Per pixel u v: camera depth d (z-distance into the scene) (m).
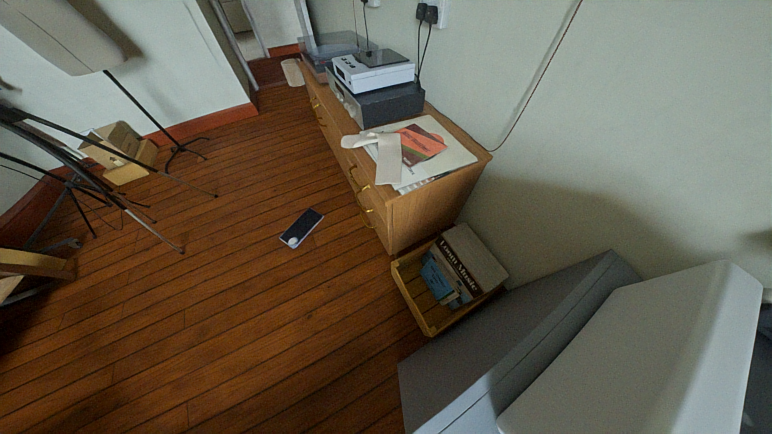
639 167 0.339
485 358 0.347
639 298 0.274
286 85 2.421
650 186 0.334
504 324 0.461
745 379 0.133
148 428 0.641
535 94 0.464
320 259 1.112
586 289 0.371
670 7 0.220
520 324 0.394
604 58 0.319
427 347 0.796
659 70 0.260
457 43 0.597
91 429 0.620
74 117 1.199
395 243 0.832
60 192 1.327
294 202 1.339
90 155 1.169
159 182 1.420
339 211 1.306
